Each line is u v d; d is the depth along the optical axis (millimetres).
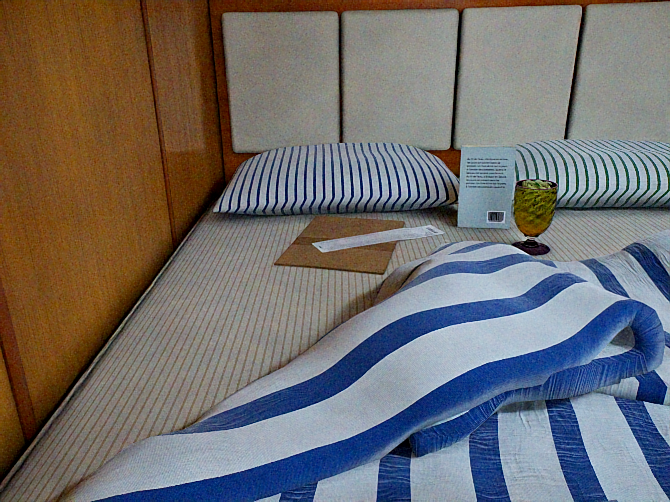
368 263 1069
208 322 876
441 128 1683
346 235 1212
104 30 897
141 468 502
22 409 651
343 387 588
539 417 602
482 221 1249
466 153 1203
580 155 1350
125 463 507
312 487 519
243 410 590
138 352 808
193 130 1419
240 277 1031
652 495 510
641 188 1290
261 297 949
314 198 1312
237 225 1312
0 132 622
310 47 1605
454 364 557
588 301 647
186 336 839
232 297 953
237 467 511
